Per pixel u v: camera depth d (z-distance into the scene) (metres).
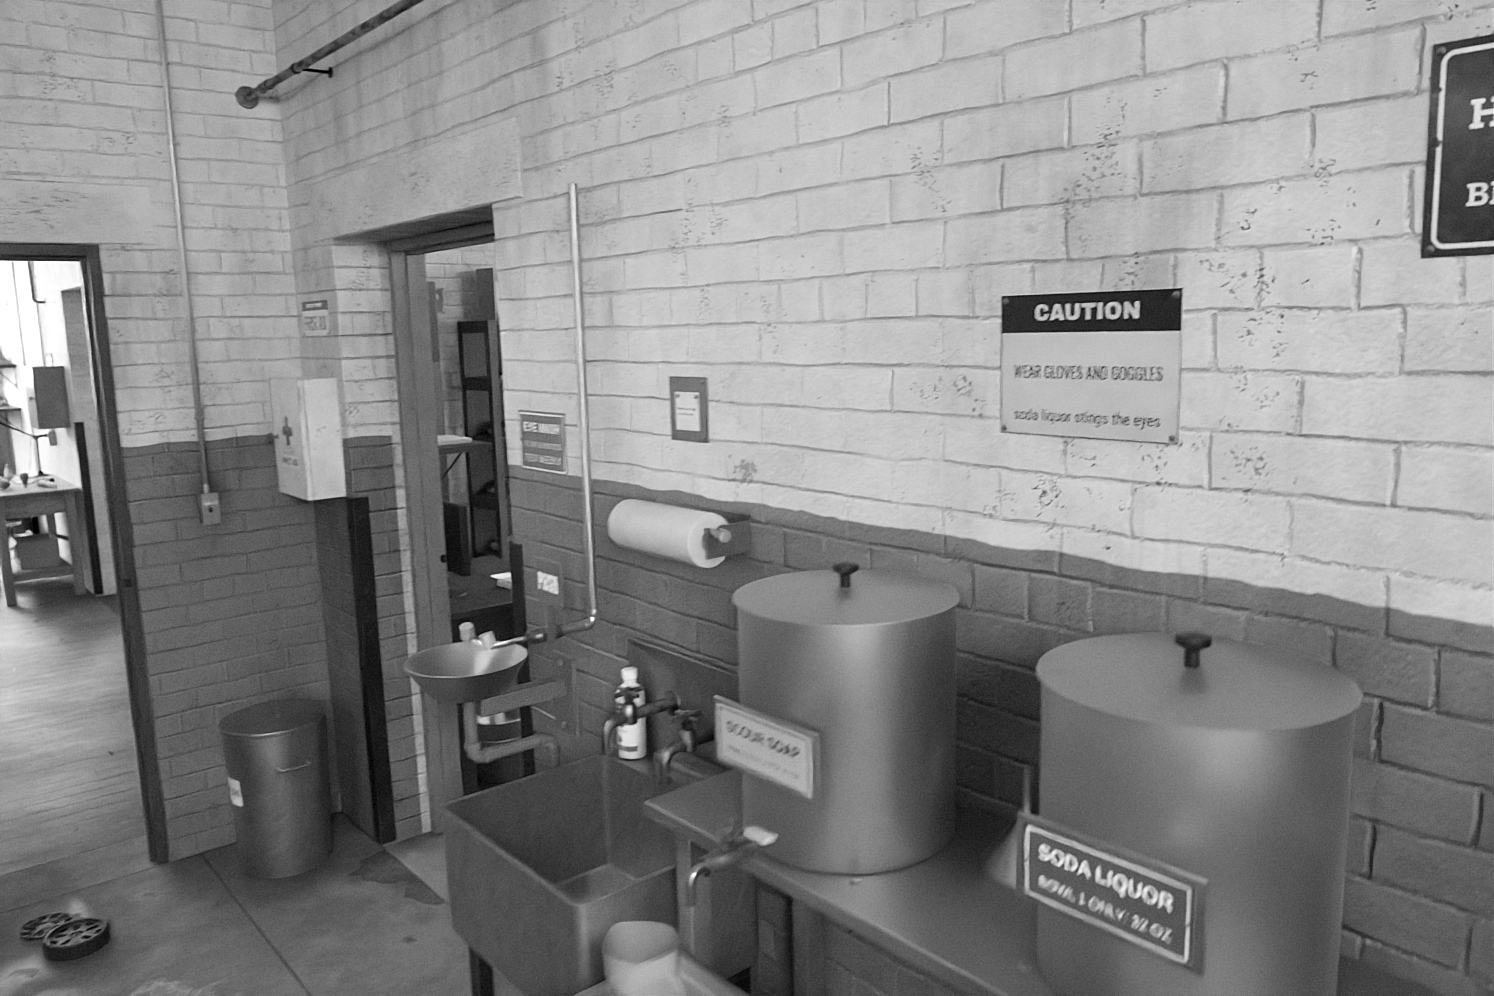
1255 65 1.280
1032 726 1.641
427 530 3.802
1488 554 1.157
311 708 3.763
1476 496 1.159
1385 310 1.205
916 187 1.687
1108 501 1.498
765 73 1.912
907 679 1.496
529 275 2.611
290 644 3.979
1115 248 1.445
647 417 2.309
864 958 1.990
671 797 1.796
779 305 1.956
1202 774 1.074
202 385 3.702
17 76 3.279
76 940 3.231
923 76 1.651
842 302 1.837
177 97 3.566
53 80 3.340
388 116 3.108
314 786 3.689
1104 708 1.123
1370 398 1.228
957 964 1.307
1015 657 1.650
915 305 1.717
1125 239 1.432
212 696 3.821
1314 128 1.238
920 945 1.349
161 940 3.288
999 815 1.709
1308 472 1.290
